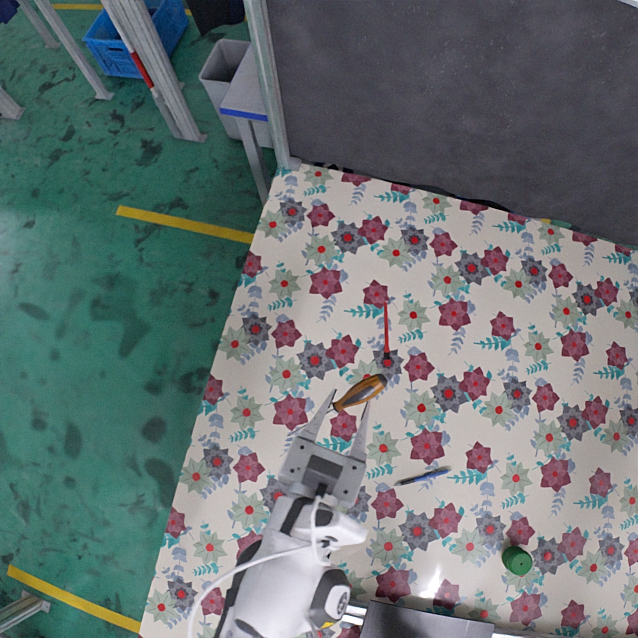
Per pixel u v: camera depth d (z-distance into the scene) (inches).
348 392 24.88
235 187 75.21
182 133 76.34
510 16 22.14
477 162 36.59
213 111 79.65
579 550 34.20
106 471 63.39
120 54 75.89
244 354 39.14
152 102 80.71
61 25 62.95
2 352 68.33
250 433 37.40
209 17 70.48
